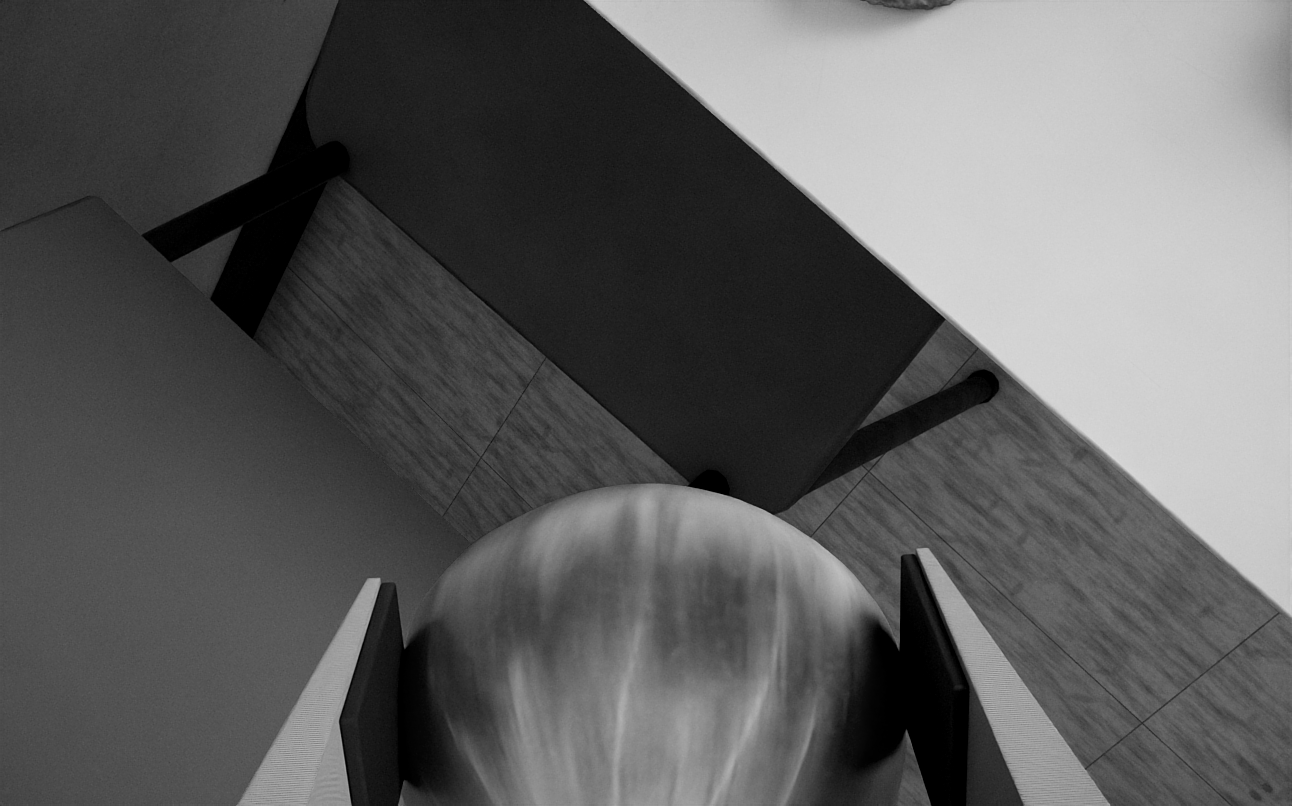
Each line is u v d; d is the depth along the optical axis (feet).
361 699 0.553
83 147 3.824
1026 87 1.200
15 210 3.799
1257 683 3.794
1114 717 4.036
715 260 2.493
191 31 3.817
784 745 0.569
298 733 0.527
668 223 2.519
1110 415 1.249
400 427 5.124
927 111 1.250
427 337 4.928
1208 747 3.919
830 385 2.451
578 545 0.601
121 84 3.756
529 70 2.571
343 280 5.049
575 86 2.532
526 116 2.605
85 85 3.651
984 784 0.523
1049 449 3.894
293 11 4.101
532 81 2.575
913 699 0.623
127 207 4.177
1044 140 1.206
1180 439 1.224
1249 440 1.194
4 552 2.052
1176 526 3.778
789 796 0.571
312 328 5.200
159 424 2.285
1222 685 3.845
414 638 0.637
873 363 2.397
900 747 0.627
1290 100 1.101
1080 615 3.995
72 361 2.306
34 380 2.258
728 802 0.562
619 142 2.520
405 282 4.903
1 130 3.535
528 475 4.882
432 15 2.644
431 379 4.977
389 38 2.711
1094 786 0.473
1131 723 4.015
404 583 2.250
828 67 1.284
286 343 5.293
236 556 2.178
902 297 2.334
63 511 2.126
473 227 2.745
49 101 3.591
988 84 1.216
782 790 0.570
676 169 2.478
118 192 4.090
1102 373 1.241
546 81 2.560
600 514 0.614
